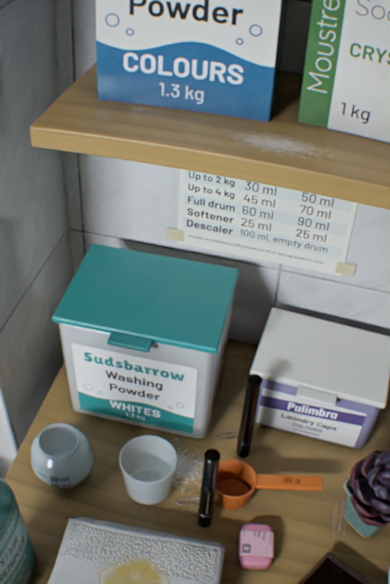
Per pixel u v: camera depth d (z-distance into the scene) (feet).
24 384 2.582
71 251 2.800
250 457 2.435
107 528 2.050
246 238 2.516
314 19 1.544
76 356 2.308
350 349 2.439
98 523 2.066
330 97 1.674
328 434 2.448
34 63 2.054
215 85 1.701
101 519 2.210
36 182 2.310
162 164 1.663
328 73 1.631
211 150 1.613
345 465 2.417
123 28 1.641
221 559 1.991
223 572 2.079
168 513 2.243
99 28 1.654
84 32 2.118
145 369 2.269
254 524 2.166
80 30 2.116
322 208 2.340
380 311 2.585
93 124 1.695
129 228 2.642
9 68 1.897
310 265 2.520
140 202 2.543
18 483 2.293
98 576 1.920
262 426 2.545
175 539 2.031
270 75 1.647
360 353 2.426
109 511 2.236
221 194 2.415
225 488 2.323
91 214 2.644
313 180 1.581
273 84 1.667
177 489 2.319
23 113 2.075
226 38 1.604
